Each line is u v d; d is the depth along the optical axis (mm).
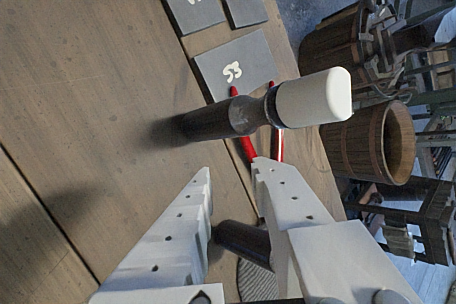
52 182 184
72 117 193
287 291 63
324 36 1606
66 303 187
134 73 221
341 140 1670
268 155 317
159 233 73
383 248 1794
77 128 194
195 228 74
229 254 278
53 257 183
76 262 192
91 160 200
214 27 273
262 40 305
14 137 172
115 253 208
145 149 225
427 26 1162
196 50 259
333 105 120
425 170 2096
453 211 1442
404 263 2767
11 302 169
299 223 70
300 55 1733
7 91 171
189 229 74
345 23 1516
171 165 240
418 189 1926
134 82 221
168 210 83
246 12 290
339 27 1536
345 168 1720
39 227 179
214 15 263
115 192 210
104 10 208
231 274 279
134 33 222
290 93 136
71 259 190
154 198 229
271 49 325
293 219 72
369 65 1340
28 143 177
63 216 188
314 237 54
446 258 1500
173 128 242
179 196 90
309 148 368
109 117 208
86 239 196
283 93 141
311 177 369
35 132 179
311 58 1657
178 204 85
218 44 275
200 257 77
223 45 269
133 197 218
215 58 263
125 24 218
